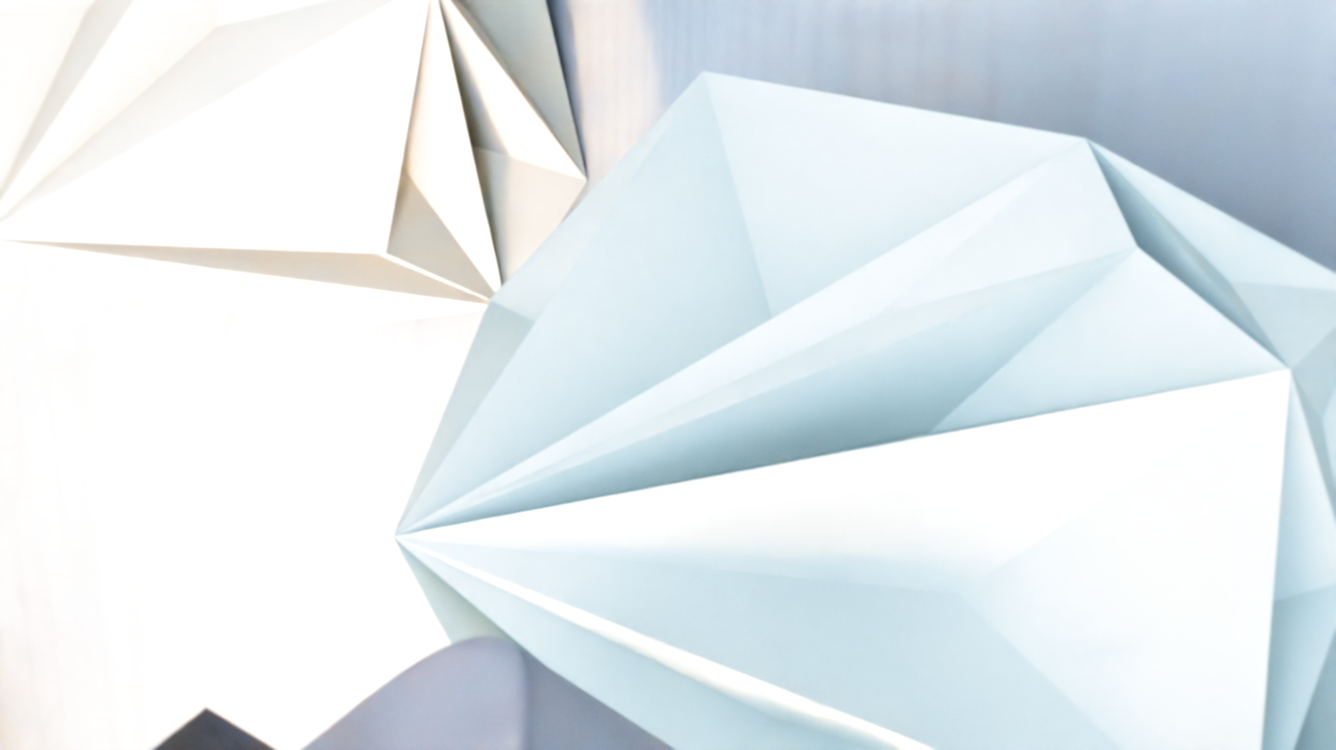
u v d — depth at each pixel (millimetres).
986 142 176
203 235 218
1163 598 156
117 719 306
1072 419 158
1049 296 164
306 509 270
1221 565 155
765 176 187
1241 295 162
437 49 213
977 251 168
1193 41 184
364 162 216
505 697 59
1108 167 169
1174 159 188
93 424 292
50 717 316
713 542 162
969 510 160
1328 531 157
